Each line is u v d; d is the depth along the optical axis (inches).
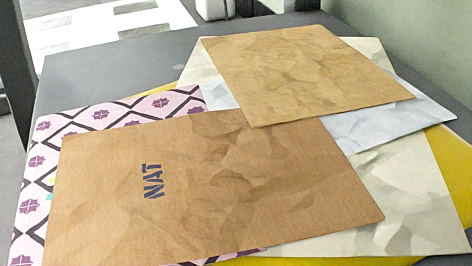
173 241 10.69
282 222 11.13
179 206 11.76
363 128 14.56
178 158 13.55
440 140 13.88
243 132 14.58
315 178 12.51
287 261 10.19
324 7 27.89
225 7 38.56
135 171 13.12
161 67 19.63
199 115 15.49
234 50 20.56
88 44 36.22
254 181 12.48
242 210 11.52
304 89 16.89
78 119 15.96
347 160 13.10
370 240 10.47
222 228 11.02
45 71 20.24
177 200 11.97
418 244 10.20
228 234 10.83
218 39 21.71
